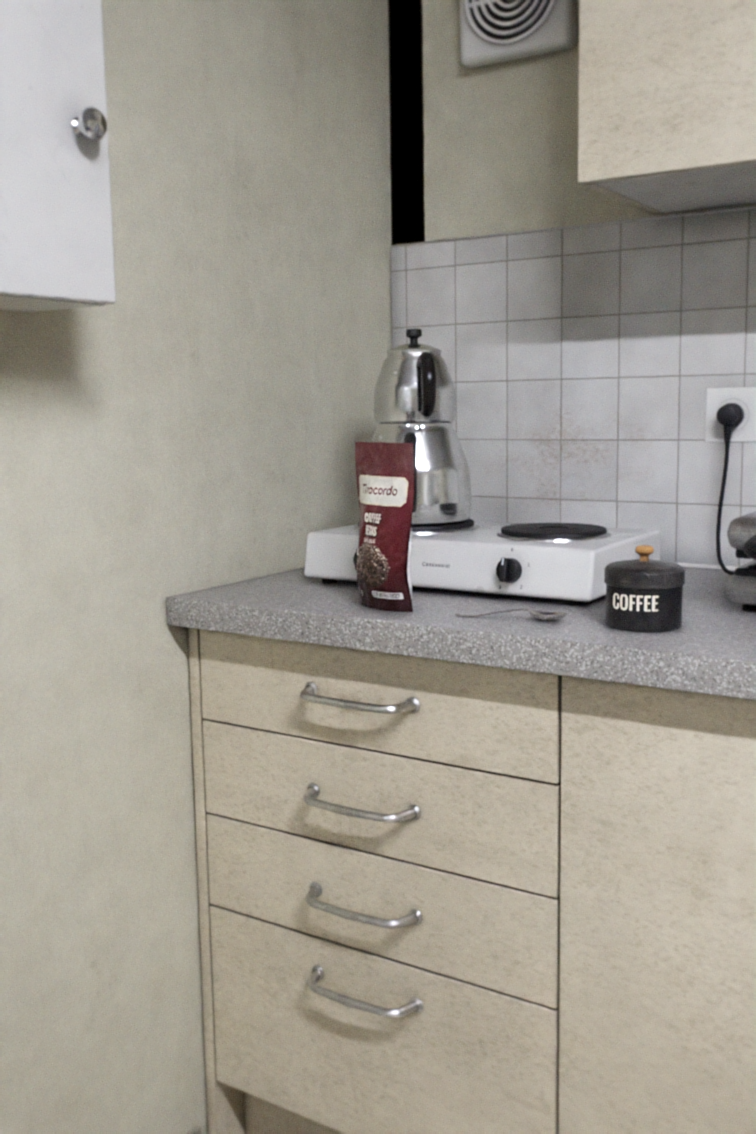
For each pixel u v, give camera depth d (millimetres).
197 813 1629
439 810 1396
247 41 1634
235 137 1625
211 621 1513
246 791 1571
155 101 1487
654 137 1404
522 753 1321
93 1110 1505
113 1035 1528
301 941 1549
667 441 1753
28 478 1349
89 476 1430
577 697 1273
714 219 1672
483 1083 1411
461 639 1301
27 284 1147
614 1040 1301
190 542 1597
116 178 1437
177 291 1544
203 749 1611
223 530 1656
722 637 1233
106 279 1236
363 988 1499
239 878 1599
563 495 1861
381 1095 1505
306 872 1529
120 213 1447
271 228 1707
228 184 1619
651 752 1232
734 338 1678
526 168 1835
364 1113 1525
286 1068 1595
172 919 1614
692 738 1204
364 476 1456
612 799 1265
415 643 1337
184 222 1547
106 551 1462
